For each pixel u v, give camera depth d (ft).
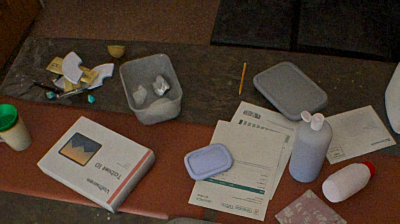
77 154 3.287
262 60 4.073
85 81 3.762
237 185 3.368
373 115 3.767
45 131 3.608
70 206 3.258
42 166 3.229
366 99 3.867
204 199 3.300
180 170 3.434
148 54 4.091
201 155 3.463
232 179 3.394
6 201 3.267
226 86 3.898
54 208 3.247
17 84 3.883
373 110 3.797
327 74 4.009
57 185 3.344
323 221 3.224
